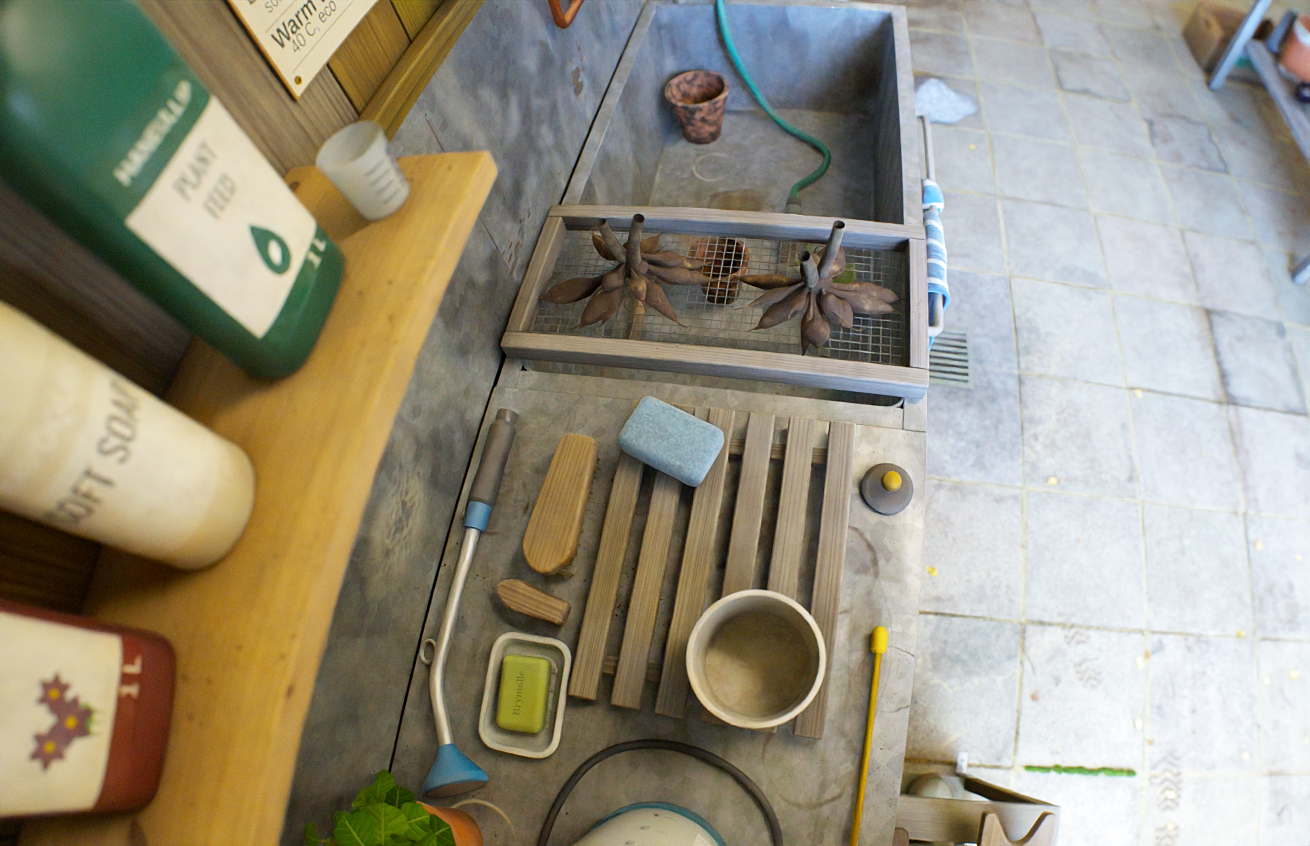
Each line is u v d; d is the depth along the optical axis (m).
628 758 0.591
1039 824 0.739
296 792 0.459
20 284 0.235
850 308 0.738
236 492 0.279
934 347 1.698
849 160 1.245
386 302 0.337
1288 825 1.054
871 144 1.260
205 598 0.275
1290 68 1.687
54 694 0.187
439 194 0.370
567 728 0.609
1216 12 2.076
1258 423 1.477
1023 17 2.342
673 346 0.743
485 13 0.610
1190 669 1.257
